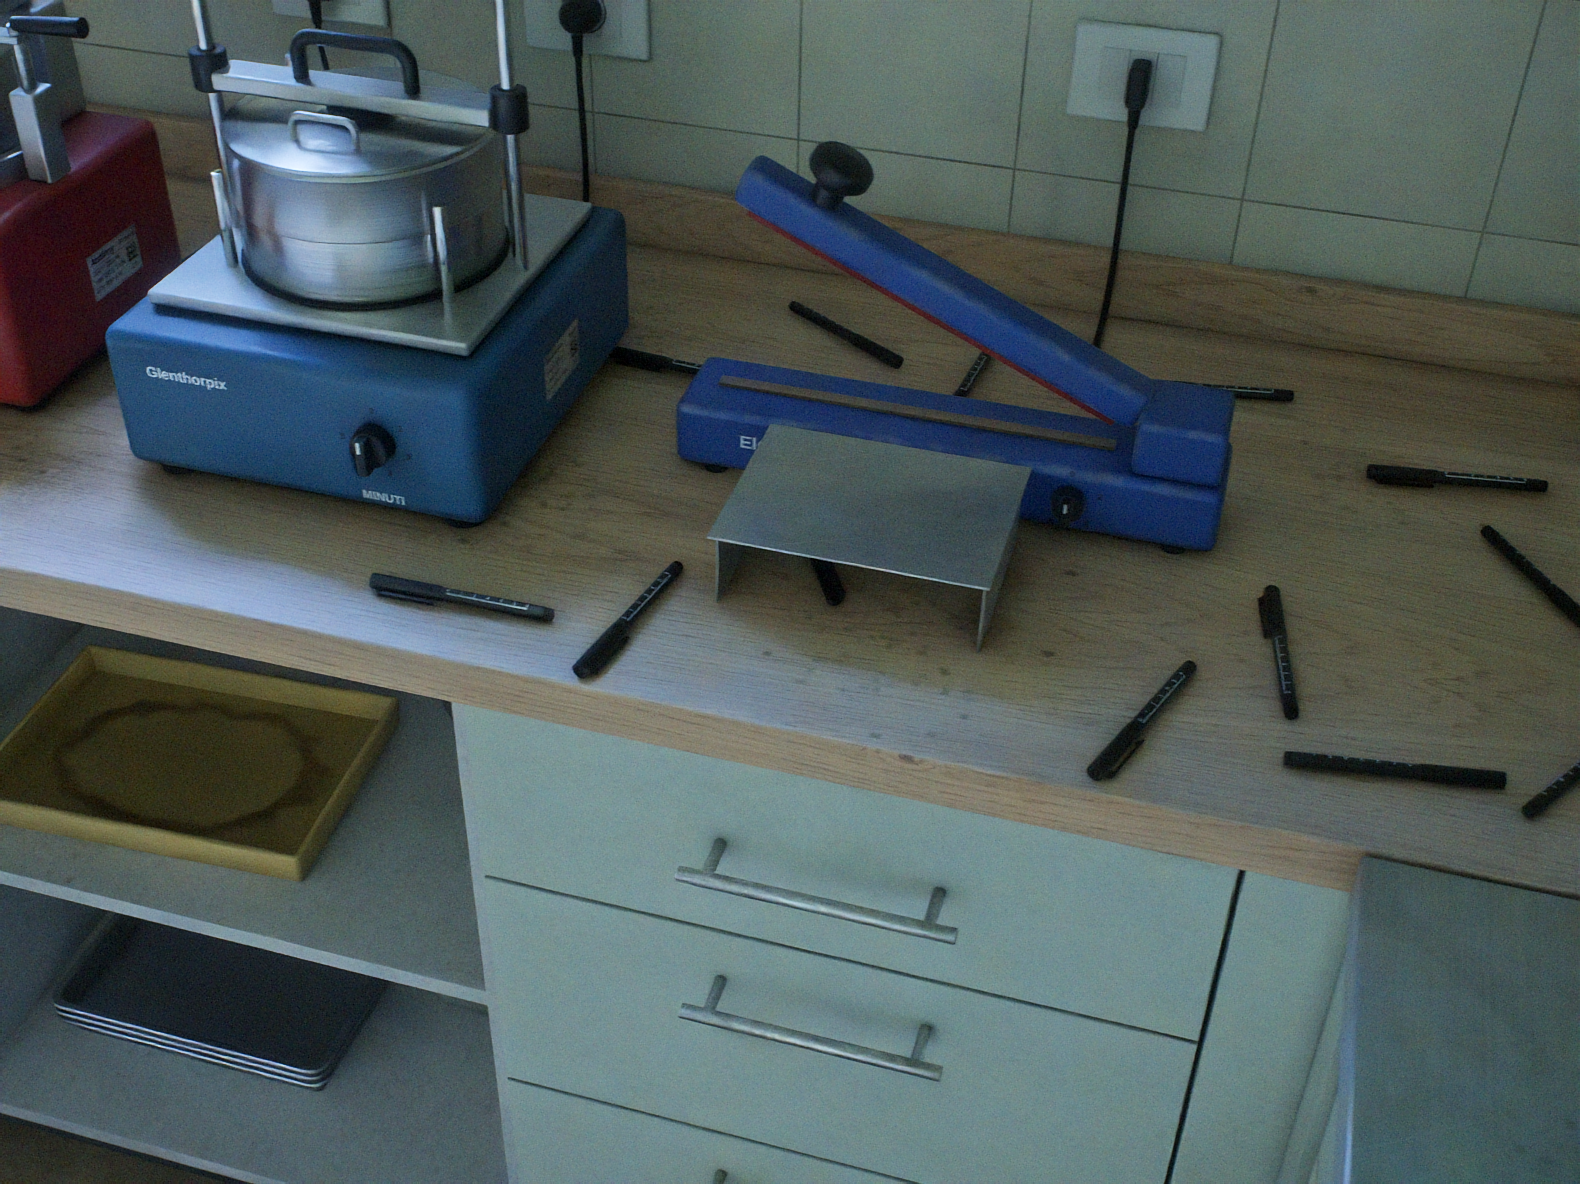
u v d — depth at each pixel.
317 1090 1.873
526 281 1.385
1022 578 1.330
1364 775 1.167
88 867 1.644
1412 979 1.031
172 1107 1.859
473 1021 1.955
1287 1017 1.246
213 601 1.291
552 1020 1.480
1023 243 1.635
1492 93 1.465
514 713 1.256
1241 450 1.475
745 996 1.394
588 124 1.712
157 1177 1.929
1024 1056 1.343
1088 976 1.275
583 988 1.445
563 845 1.352
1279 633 1.266
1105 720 1.205
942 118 1.609
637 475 1.430
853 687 1.228
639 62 1.660
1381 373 1.579
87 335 1.511
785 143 1.666
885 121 1.626
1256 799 1.147
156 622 1.306
